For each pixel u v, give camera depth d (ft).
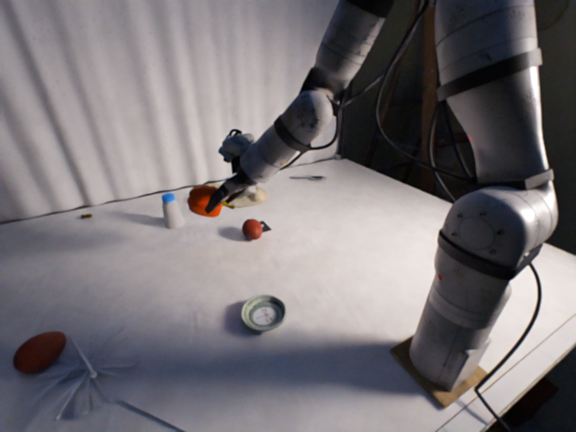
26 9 2.525
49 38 2.679
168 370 1.621
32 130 2.896
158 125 3.431
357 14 1.189
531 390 3.584
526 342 1.752
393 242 2.708
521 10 0.906
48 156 3.063
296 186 3.911
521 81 0.957
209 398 1.485
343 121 4.599
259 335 1.818
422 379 1.526
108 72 2.997
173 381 1.565
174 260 2.506
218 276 2.315
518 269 1.029
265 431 1.351
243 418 1.401
